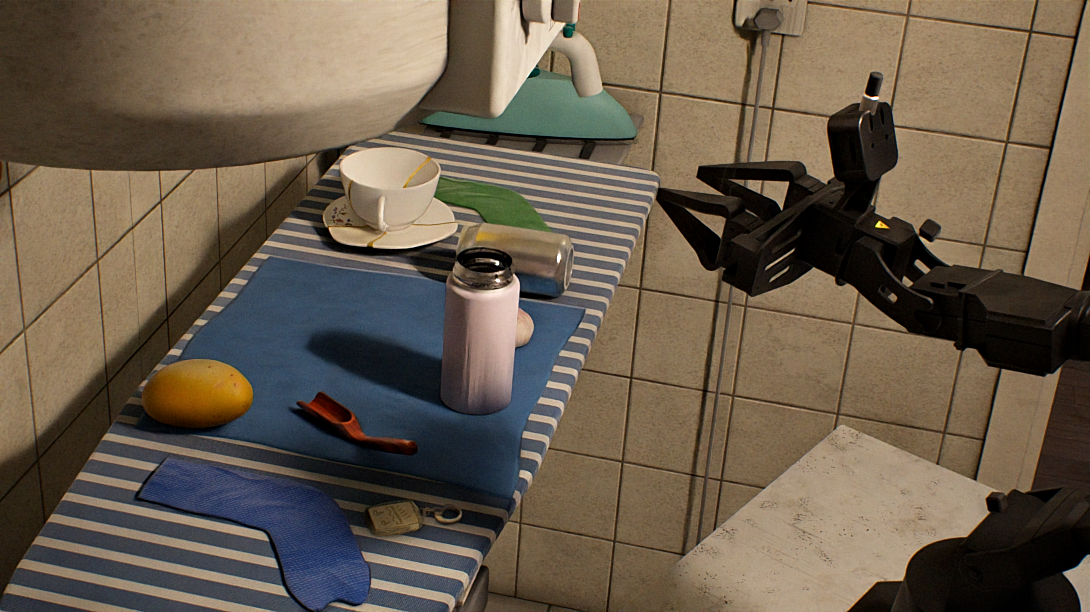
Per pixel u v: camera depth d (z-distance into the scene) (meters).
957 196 2.170
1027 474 2.328
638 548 2.558
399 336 1.623
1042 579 1.199
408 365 1.577
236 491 1.378
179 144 0.917
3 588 1.618
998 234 2.181
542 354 1.608
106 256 1.719
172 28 0.869
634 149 2.248
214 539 1.327
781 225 1.160
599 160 2.060
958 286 1.104
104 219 1.700
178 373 1.435
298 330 1.622
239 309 1.650
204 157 0.932
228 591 1.272
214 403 1.428
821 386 2.349
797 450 2.408
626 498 2.520
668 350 2.381
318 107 0.925
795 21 2.103
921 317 1.112
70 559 1.295
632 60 2.189
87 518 1.341
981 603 1.141
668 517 2.518
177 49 0.875
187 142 0.916
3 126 0.902
